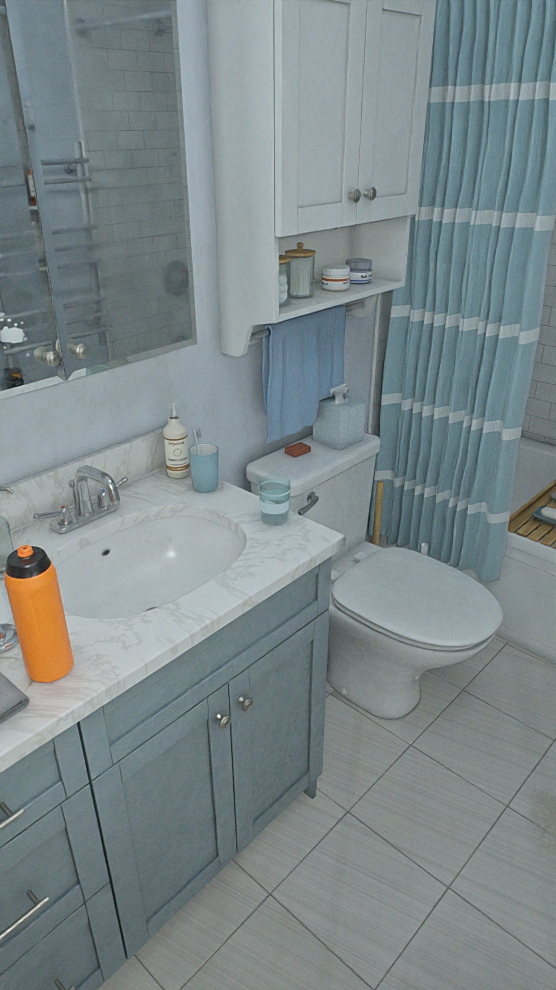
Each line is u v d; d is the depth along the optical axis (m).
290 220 1.504
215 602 1.245
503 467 2.132
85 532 1.460
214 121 1.508
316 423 2.065
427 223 2.025
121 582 1.535
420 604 1.897
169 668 1.196
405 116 1.684
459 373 2.126
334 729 2.094
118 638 1.160
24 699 1.028
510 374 2.047
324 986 1.473
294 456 1.988
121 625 1.190
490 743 2.043
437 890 1.656
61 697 1.042
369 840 1.772
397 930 1.575
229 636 1.308
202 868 1.531
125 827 1.256
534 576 2.264
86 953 1.311
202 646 1.245
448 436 2.220
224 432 1.883
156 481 1.665
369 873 1.694
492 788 1.906
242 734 1.451
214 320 1.719
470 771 1.956
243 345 1.706
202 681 1.284
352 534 2.195
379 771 1.958
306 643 1.523
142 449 1.658
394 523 2.527
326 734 2.077
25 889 1.123
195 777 1.386
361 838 1.777
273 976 1.491
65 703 1.031
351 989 1.468
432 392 2.227
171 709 1.240
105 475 1.380
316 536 1.440
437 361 2.178
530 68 1.675
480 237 1.929
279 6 1.299
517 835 1.780
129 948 1.405
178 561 1.596
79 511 1.489
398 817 1.828
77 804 1.137
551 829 1.794
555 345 2.718
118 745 1.164
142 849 1.333
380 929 1.577
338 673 2.194
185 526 1.589
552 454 2.802
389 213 1.756
